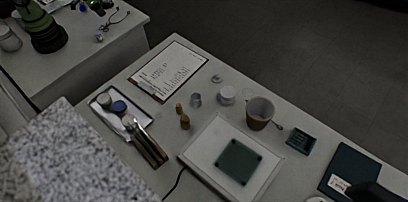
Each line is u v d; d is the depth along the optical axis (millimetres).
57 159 334
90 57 1231
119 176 318
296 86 2173
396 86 2128
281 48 2445
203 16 2779
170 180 858
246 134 889
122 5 1453
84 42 1283
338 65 2291
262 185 785
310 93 2124
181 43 1248
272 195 815
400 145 1821
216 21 2721
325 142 913
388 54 2347
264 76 2251
